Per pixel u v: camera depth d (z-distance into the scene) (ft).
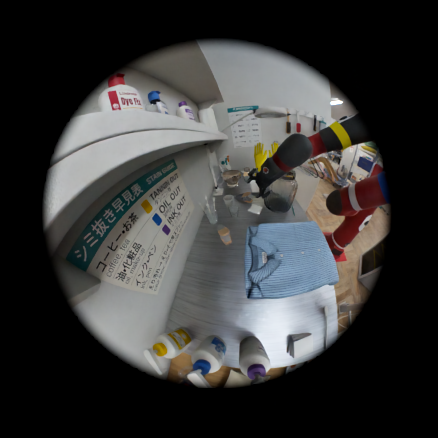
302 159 0.549
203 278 0.927
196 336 0.422
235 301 0.677
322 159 1.378
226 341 0.364
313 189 2.790
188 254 1.246
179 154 1.055
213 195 2.178
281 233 1.049
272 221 1.294
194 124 0.368
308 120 1.194
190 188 1.376
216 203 1.942
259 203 1.657
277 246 0.927
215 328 0.487
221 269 0.974
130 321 0.234
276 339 0.262
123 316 0.213
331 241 0.963
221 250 1.161
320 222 3.384
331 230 2.769
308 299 0.425
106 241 0.309
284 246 0.896
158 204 0.779
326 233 1.250
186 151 1.208
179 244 1.073
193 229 1.440
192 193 1.437
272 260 0.845
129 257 0.449
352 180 2.185
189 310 0.653
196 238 1.389
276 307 0.515
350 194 0.382
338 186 4.798
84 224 0.187
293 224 1.033
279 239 0.983
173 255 0.942
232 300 0.691
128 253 0.449
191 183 1.403
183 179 1.189
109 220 0.345
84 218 0.189
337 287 1.055
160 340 0.228
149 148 0.164
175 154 0.977
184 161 1.183
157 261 0.702
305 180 2.686
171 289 0.793
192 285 0.877
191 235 1.371
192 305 0.697
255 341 0.277
